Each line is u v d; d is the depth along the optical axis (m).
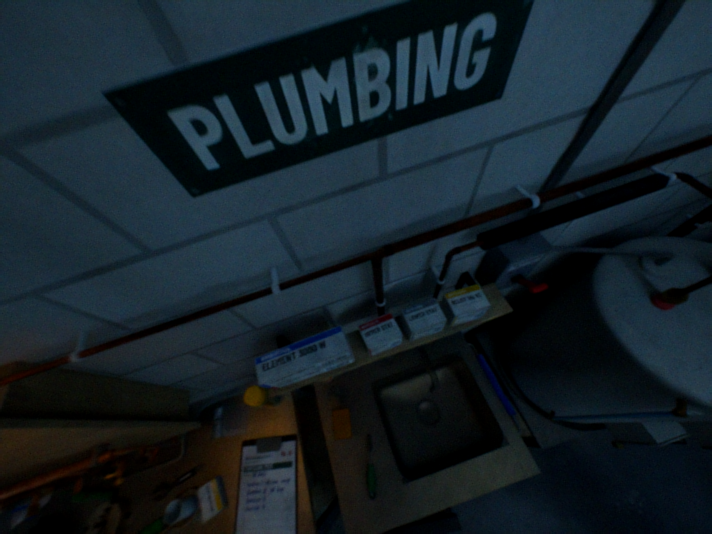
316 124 0.334
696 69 0.457
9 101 0.240
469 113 0.394
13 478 0.773
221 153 0.328
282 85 0.288
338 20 0.258
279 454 1.018
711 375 0.673
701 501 1.399
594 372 0.890
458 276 0.899
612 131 0.524
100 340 0.582
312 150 0.361
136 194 0.345
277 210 0.437
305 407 1.739
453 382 1.226
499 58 0.335
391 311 0.979
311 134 0.342
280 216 0.449
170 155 0.312
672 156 0.550
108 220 0.364
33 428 0.517
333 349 0.668
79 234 0.367
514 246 0.743
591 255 1.160
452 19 0.286
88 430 0.623
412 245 0.529
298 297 0.689
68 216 0.342
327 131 0.345
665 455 1.509
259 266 0.540
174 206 0.375
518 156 0.501
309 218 0.473
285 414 1.091
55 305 0.461
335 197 0.451
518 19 0.305
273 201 0.419
